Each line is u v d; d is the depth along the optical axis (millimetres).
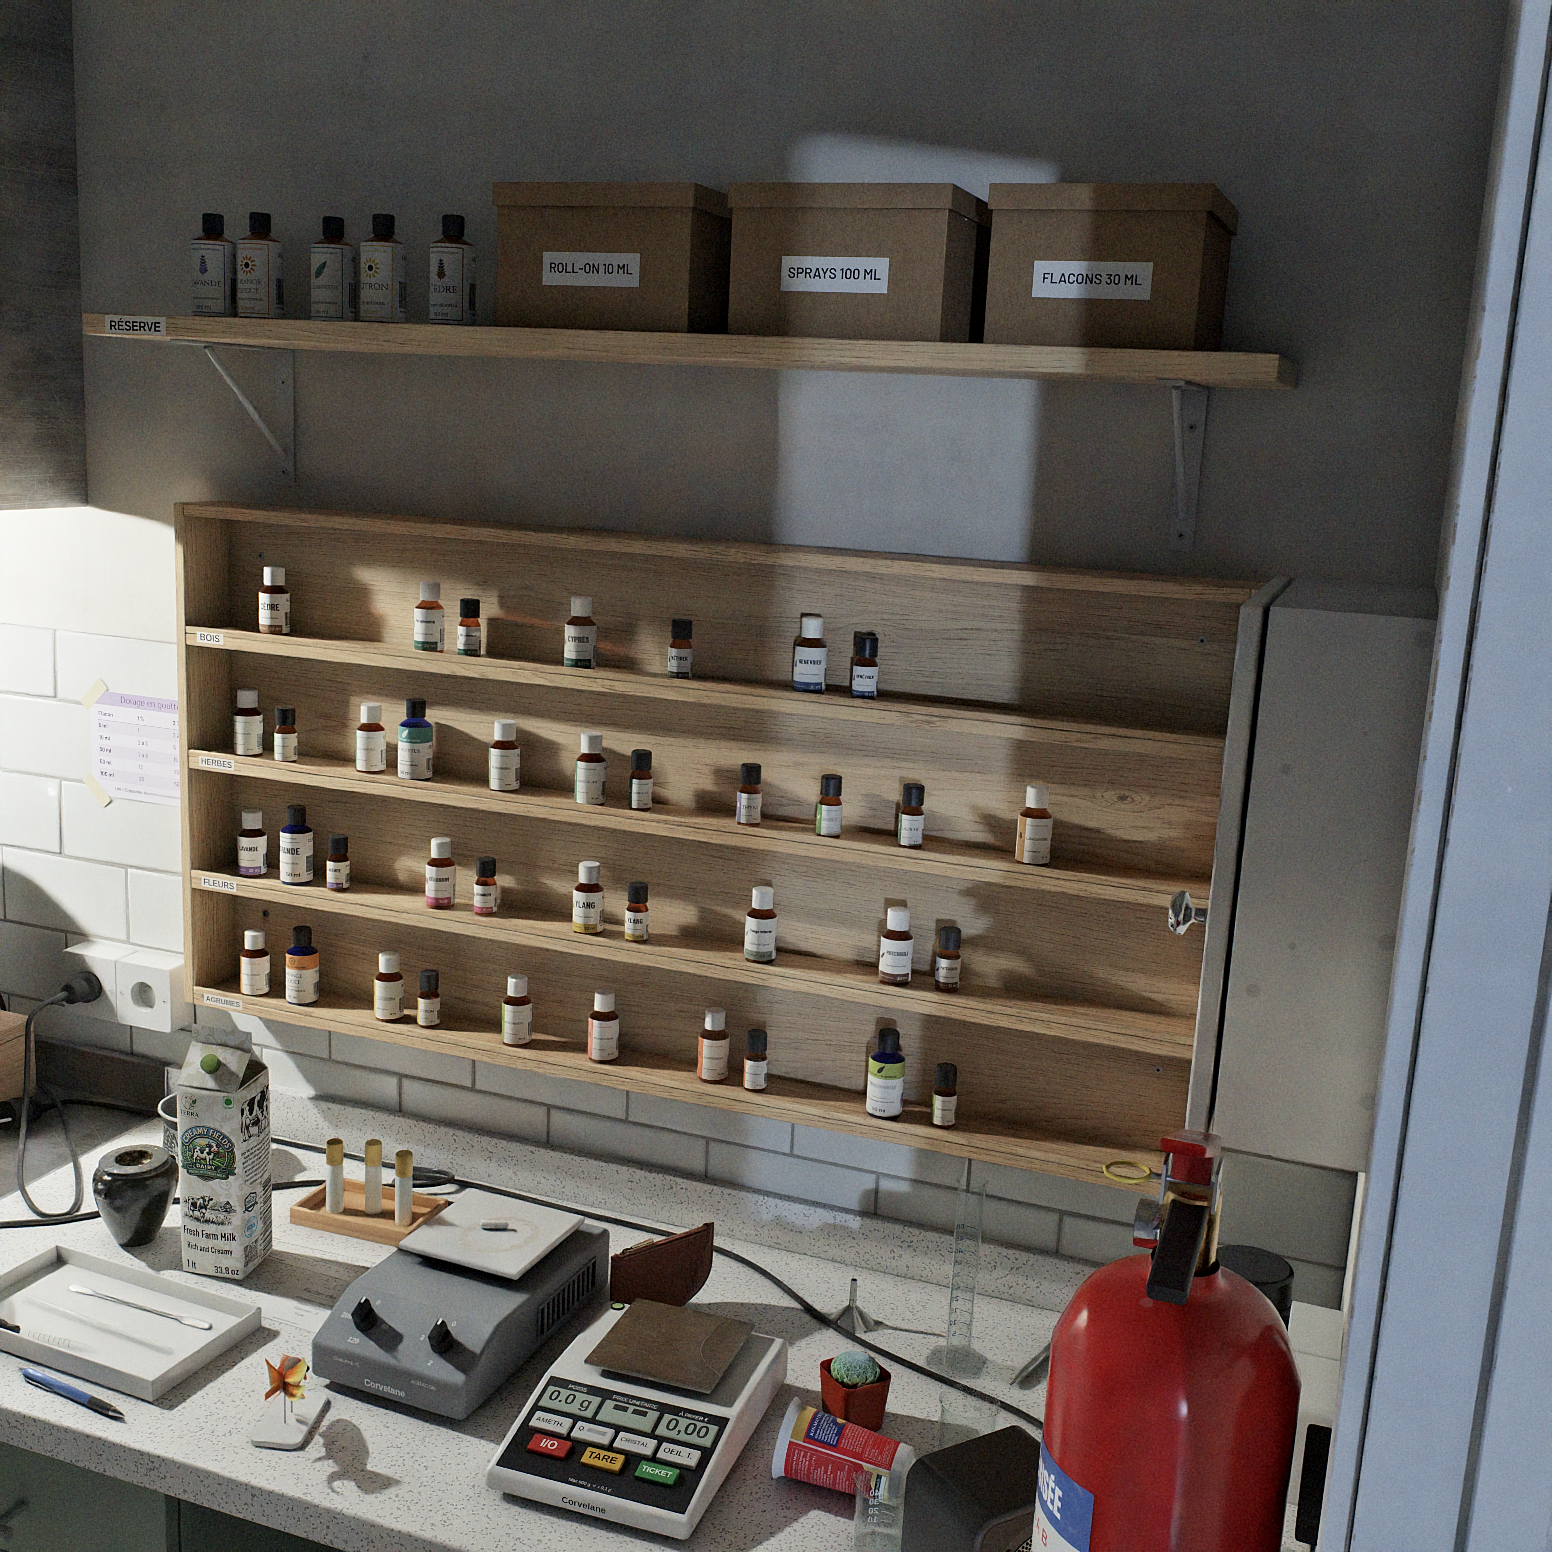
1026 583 1589
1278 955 1209
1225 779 1202
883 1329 1735
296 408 1939
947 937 1713
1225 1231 1721
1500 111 1259
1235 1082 1236
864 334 1497
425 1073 2035
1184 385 1447
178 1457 1469
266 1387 1579
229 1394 1565
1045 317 1440
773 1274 1834
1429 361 1517
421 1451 1495
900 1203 1843
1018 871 1641
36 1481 1574
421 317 1863
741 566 1771
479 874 1892
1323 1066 1211
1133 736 1579
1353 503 1560
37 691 2141
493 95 1787
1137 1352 954
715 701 1721
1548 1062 630
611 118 1746
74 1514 1564
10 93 1881
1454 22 1464
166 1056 2172
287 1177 2002
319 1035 2081
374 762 1918
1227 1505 949
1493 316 610
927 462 1693
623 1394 1511
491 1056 1893
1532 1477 659
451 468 1883
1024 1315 1776
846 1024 1820
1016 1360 1690
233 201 1921
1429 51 1474
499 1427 1536
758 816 1768
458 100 1802
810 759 1781
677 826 1762
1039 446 1652
